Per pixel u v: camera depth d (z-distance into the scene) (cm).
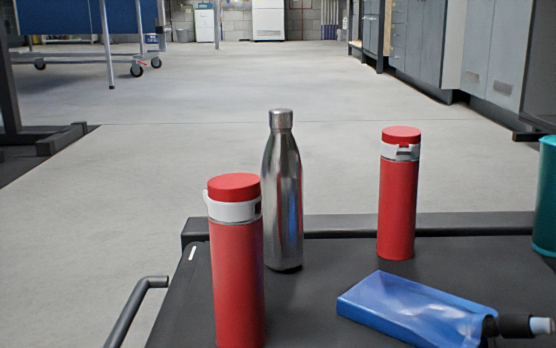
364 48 548.8
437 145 218.8
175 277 83.8
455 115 280.1
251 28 1028.6
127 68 546.2
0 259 122.4
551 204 84.4
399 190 83.1
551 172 83.2
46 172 189.5
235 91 376.7
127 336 92.4
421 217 102.0
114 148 221.9
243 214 58.3
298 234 81.6
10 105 221.1
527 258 87.1
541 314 71.1
